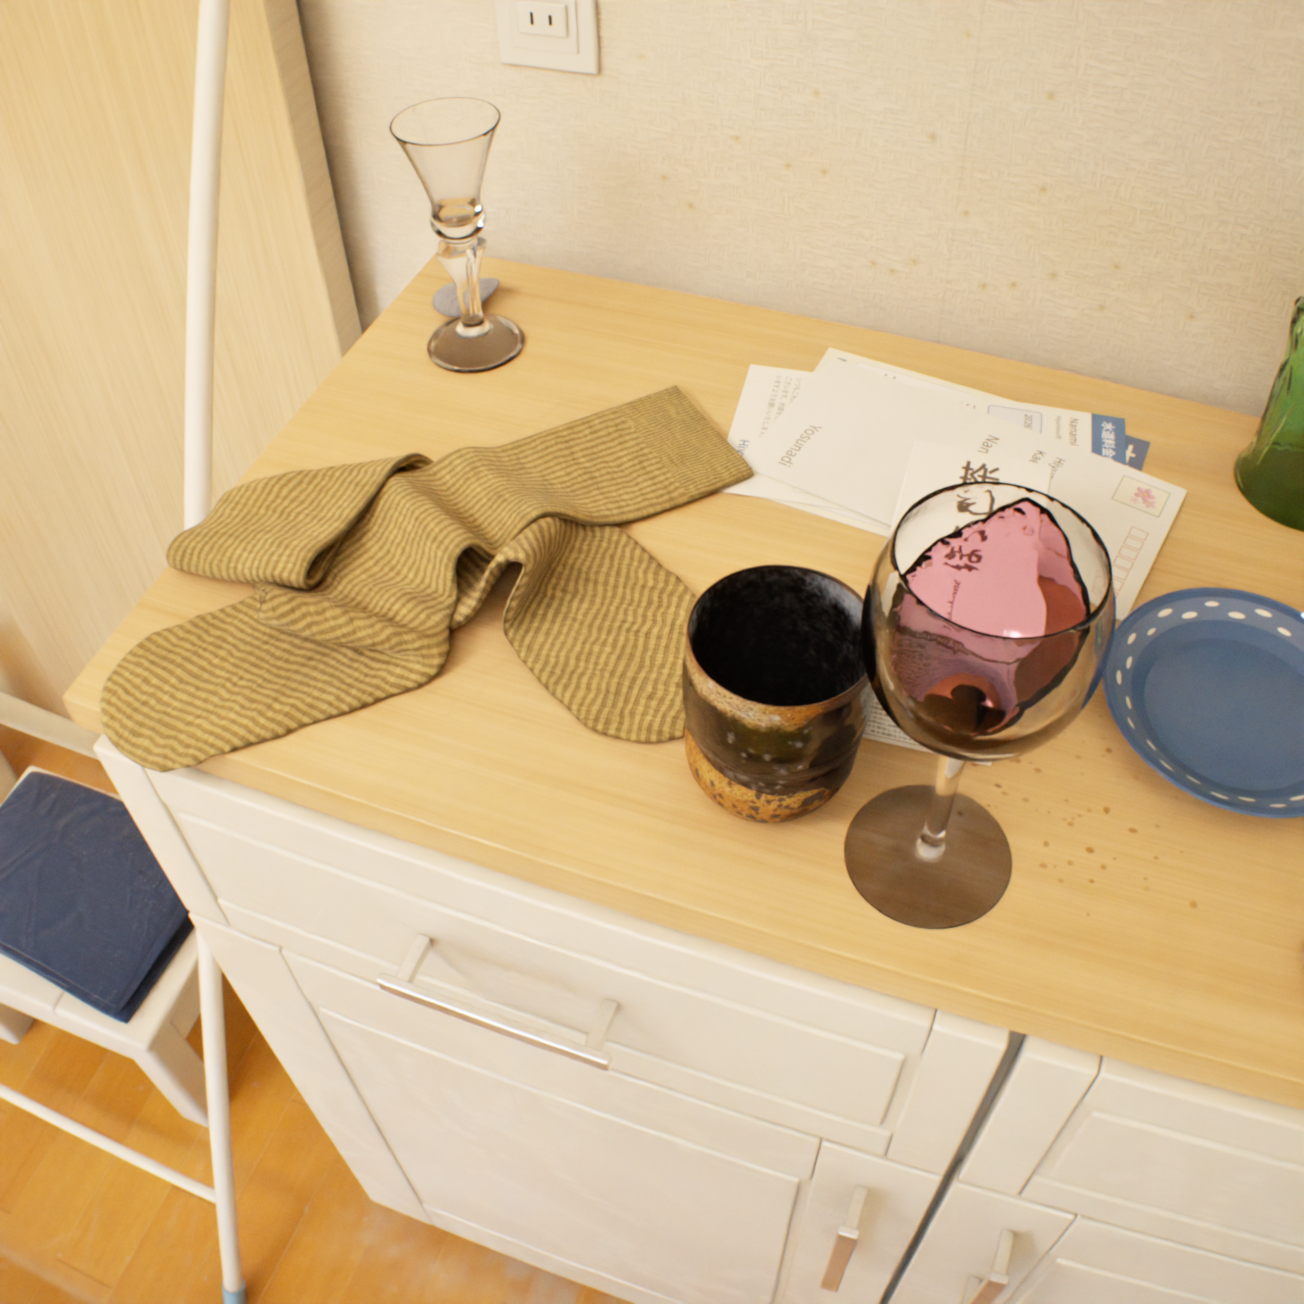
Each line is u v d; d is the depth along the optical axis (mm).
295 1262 1246
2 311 1116
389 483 719
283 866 680
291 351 1021
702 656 572
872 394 793
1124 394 795
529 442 765
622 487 736
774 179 815
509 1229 1105
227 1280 1188
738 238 858
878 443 762
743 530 720
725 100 786
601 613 674
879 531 716
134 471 1221
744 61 762
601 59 795
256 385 1066
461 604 674
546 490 729
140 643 667
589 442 764
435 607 666
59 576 1426
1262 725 613
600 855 584
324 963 774
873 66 736
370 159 915
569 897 602
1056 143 729
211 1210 1281
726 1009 611
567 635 664
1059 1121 579
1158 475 744
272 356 1033
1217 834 580
